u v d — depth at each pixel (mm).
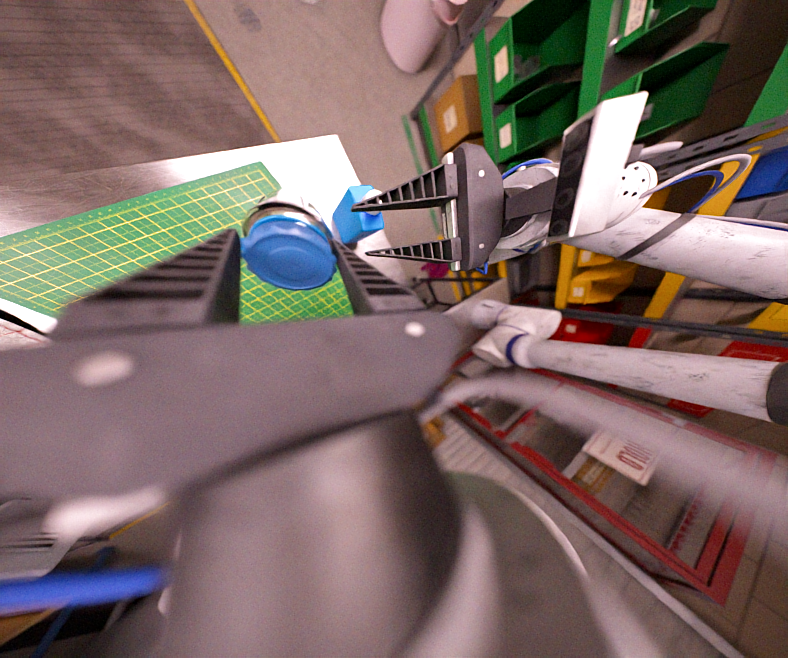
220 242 92
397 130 1102
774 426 1159
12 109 582
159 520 1328
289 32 782
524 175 178
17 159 614
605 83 626
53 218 236
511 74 737
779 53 573
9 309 246
